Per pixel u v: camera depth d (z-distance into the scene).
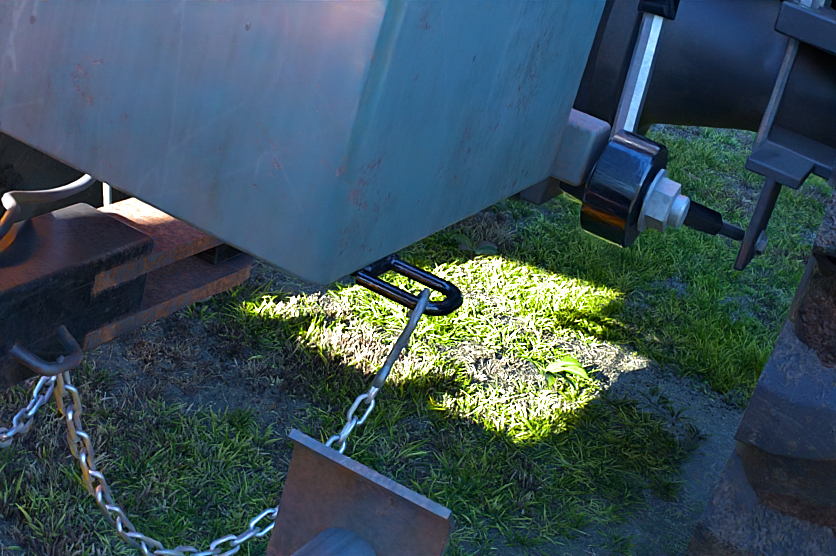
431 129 0.558
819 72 1.307
